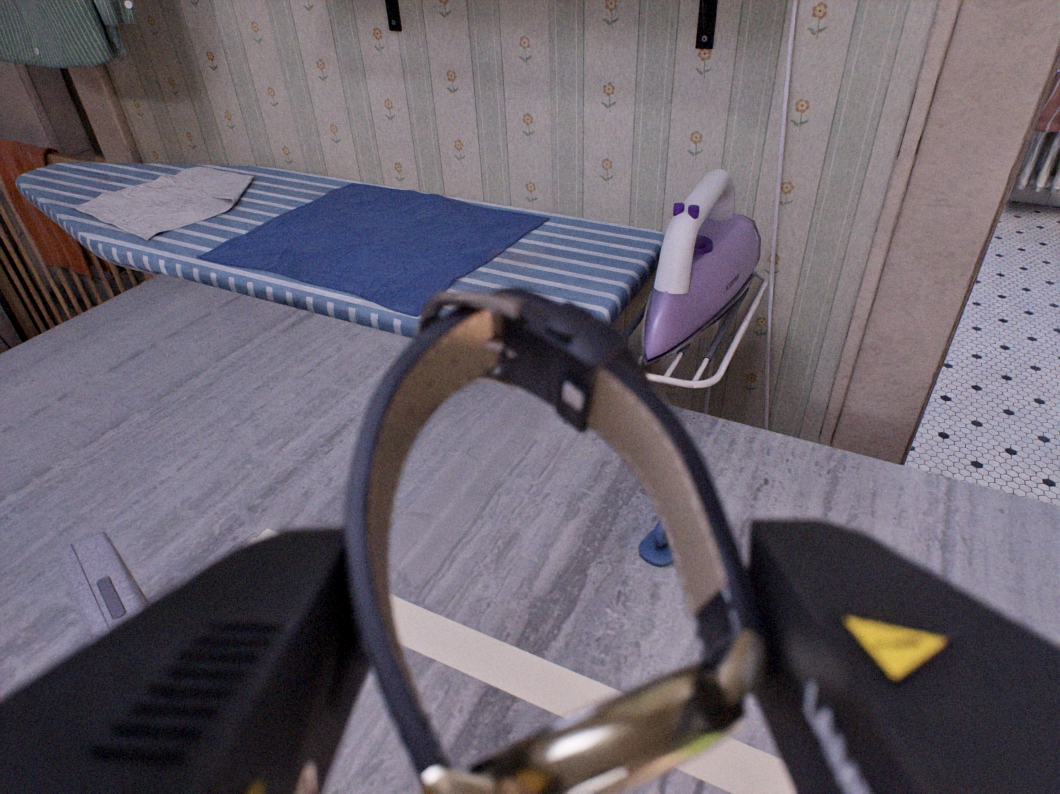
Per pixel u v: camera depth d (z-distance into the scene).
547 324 0.117
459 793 0.079
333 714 0.090
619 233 0.980
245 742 0.064
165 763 0.059
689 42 0.871
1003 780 0.055
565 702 0.417
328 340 0.762
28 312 2.290
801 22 0.805
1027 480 1.772
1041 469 1.803
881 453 1.052
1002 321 2.396
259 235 1.010
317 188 1.166
